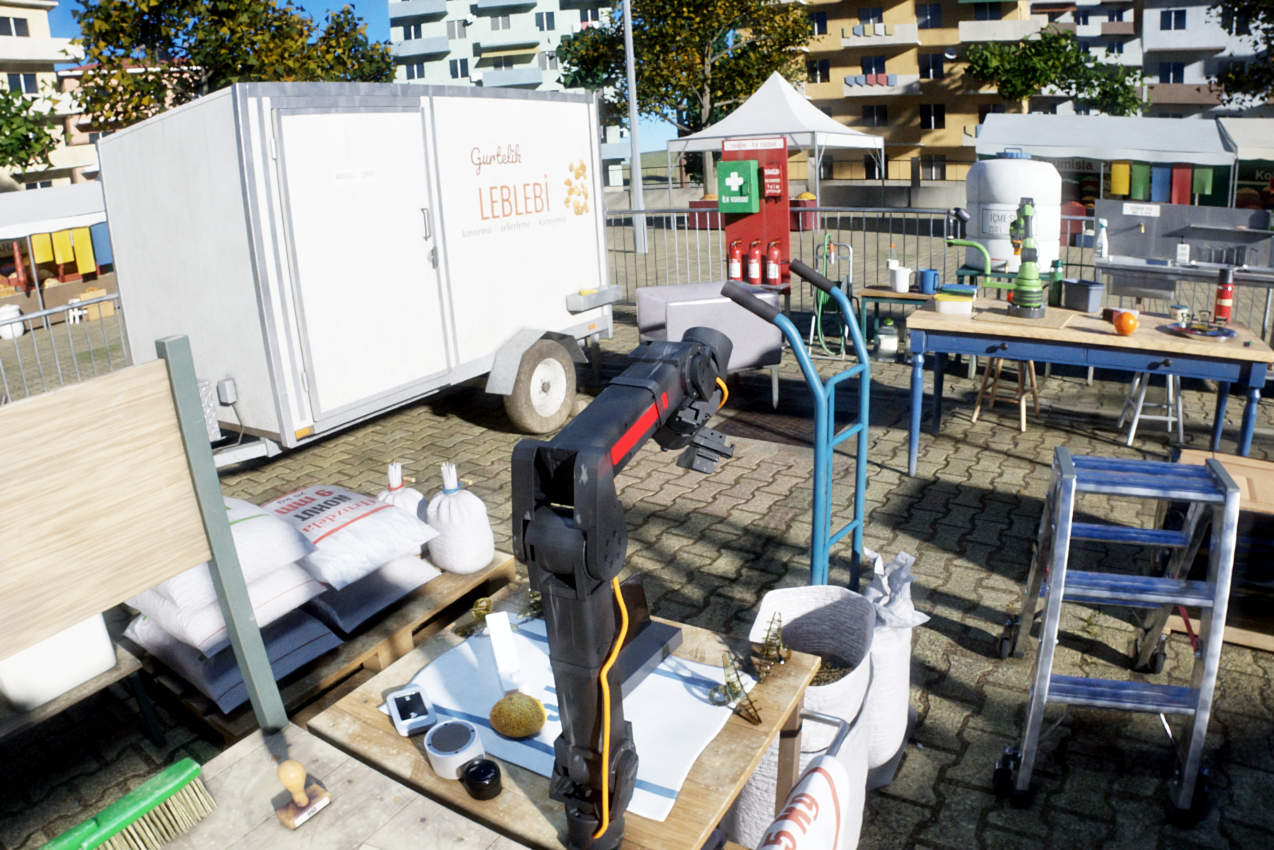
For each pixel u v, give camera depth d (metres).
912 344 3.410
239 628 0.865
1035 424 4.199
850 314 1.817
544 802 0.856
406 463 4.237
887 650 1.696
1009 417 4.360
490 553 2.713
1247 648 2.043
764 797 1.291
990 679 2.123
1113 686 1.588
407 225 3.595
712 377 0.861
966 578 2.689
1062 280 3.535
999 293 6.024
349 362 3.414
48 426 0.654
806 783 0.960
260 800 0.801
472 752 0.895
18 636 0.637
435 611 2.483
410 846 0.743
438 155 3.725
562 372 4.612
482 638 1.198
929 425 4.304
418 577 2.546
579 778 0.762
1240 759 1.628
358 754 0.944
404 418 5.063
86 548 0.699
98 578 0.712
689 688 1.051
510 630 1.120
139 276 3.560
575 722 0.739
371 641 2.295
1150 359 2.876
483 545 2.668
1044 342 3.107
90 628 1.810
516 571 2.997
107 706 2.160
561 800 0.773
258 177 2.889
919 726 1.973
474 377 4.438
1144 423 4.099
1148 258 4.803
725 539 3.147
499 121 4.062
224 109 2.803
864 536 3.079
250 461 4.427
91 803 1.746
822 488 1.609
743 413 4.719
